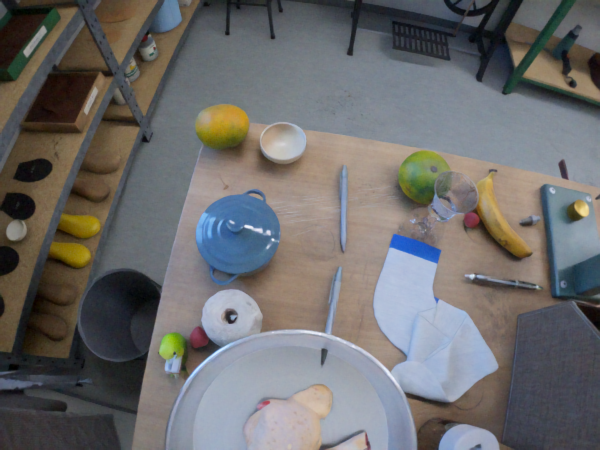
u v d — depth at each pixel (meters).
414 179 0.502
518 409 0.413
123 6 1.352
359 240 0.521
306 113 1.700
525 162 1.680
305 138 0.537
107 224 1.348
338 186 0.550
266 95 1.731
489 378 0.457
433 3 1.882
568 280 0.495
